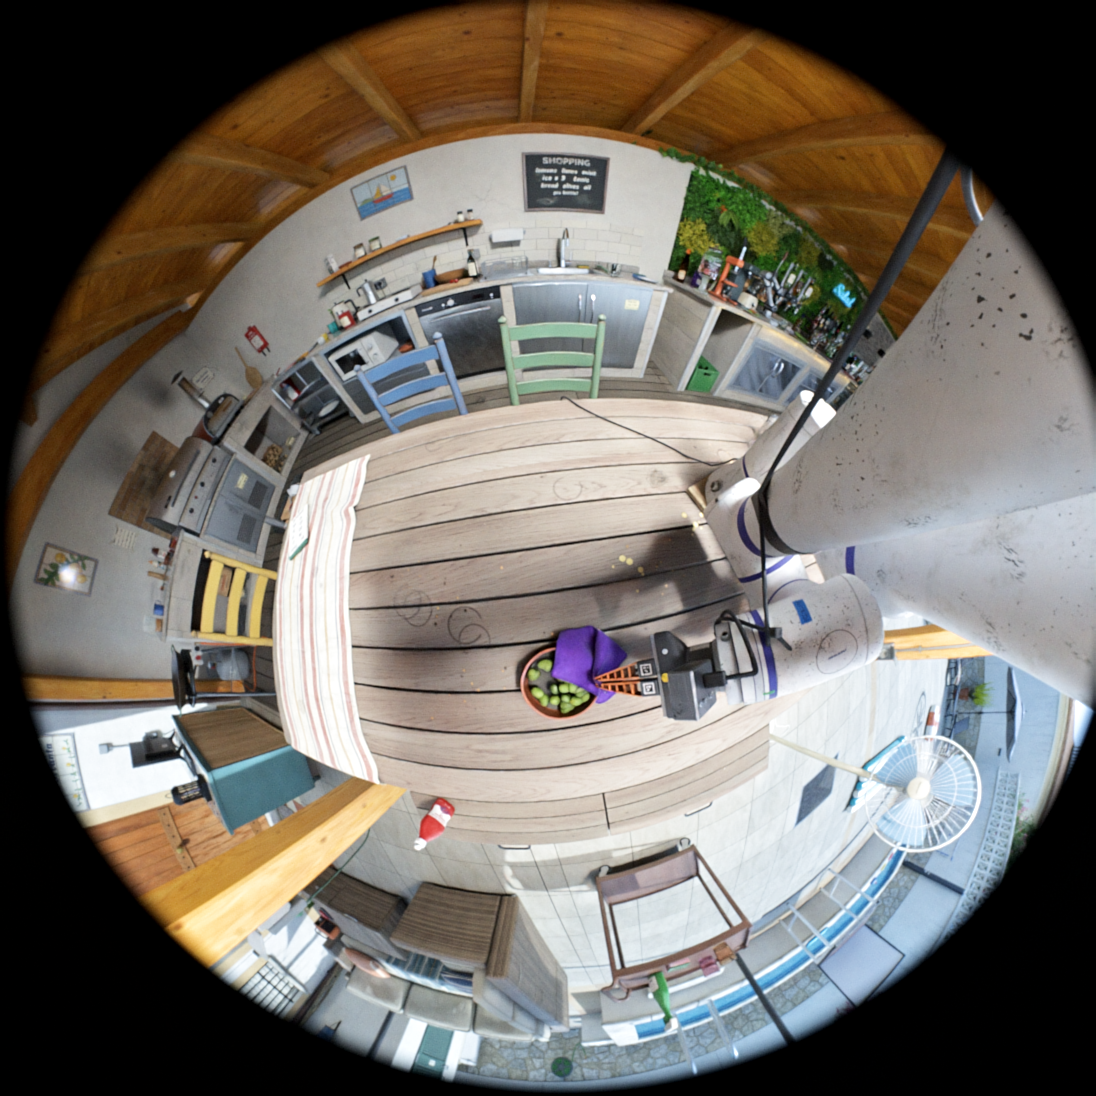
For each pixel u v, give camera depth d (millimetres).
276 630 312
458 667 335
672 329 1408
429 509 432
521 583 387
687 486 460
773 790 596
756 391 1612
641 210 529
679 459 485
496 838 359
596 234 778
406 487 451
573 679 299
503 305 1016
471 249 733
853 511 61
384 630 348
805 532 110
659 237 742
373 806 299
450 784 249
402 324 1187
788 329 1007
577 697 296
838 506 70
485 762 275
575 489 449
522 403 1575
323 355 815
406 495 444
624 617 369
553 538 414
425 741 280
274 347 665
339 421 1645
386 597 369
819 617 115
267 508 1176
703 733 289
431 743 280
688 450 497
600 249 911
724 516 259
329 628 335
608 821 404
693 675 133
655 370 1832
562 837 374
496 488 448
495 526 420
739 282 798
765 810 531
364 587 373
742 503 227
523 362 677
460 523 422
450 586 382
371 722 280
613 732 301
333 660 312
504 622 364
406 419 749
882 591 97
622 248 888
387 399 634
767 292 707
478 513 429
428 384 652
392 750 263
